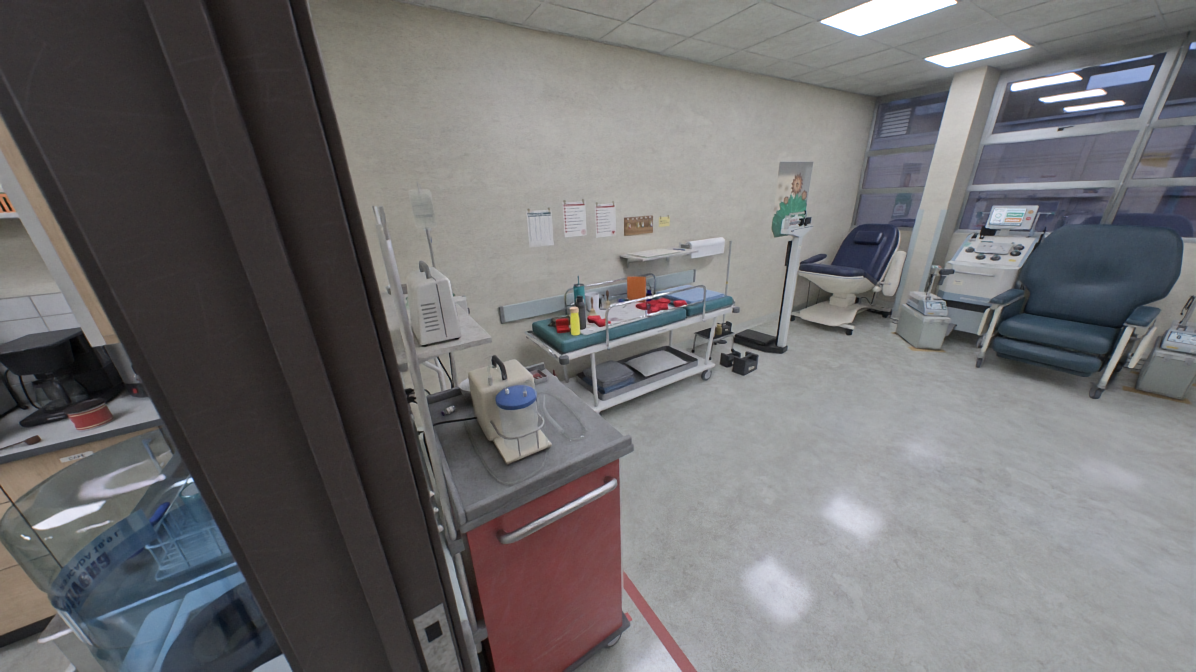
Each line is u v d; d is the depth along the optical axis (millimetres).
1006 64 3735
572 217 2993
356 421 364
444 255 2552
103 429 1499
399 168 2275
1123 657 1373
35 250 1640
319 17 1913
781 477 2283
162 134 249
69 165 233
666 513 2062
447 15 2196
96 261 254
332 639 413
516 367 1240
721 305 3263
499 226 2700
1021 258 3678
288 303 301
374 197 2247
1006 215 3826
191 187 263
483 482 1013
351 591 409
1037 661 1371
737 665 1393
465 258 2632
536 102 2602
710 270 4070
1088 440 2490
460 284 2663
